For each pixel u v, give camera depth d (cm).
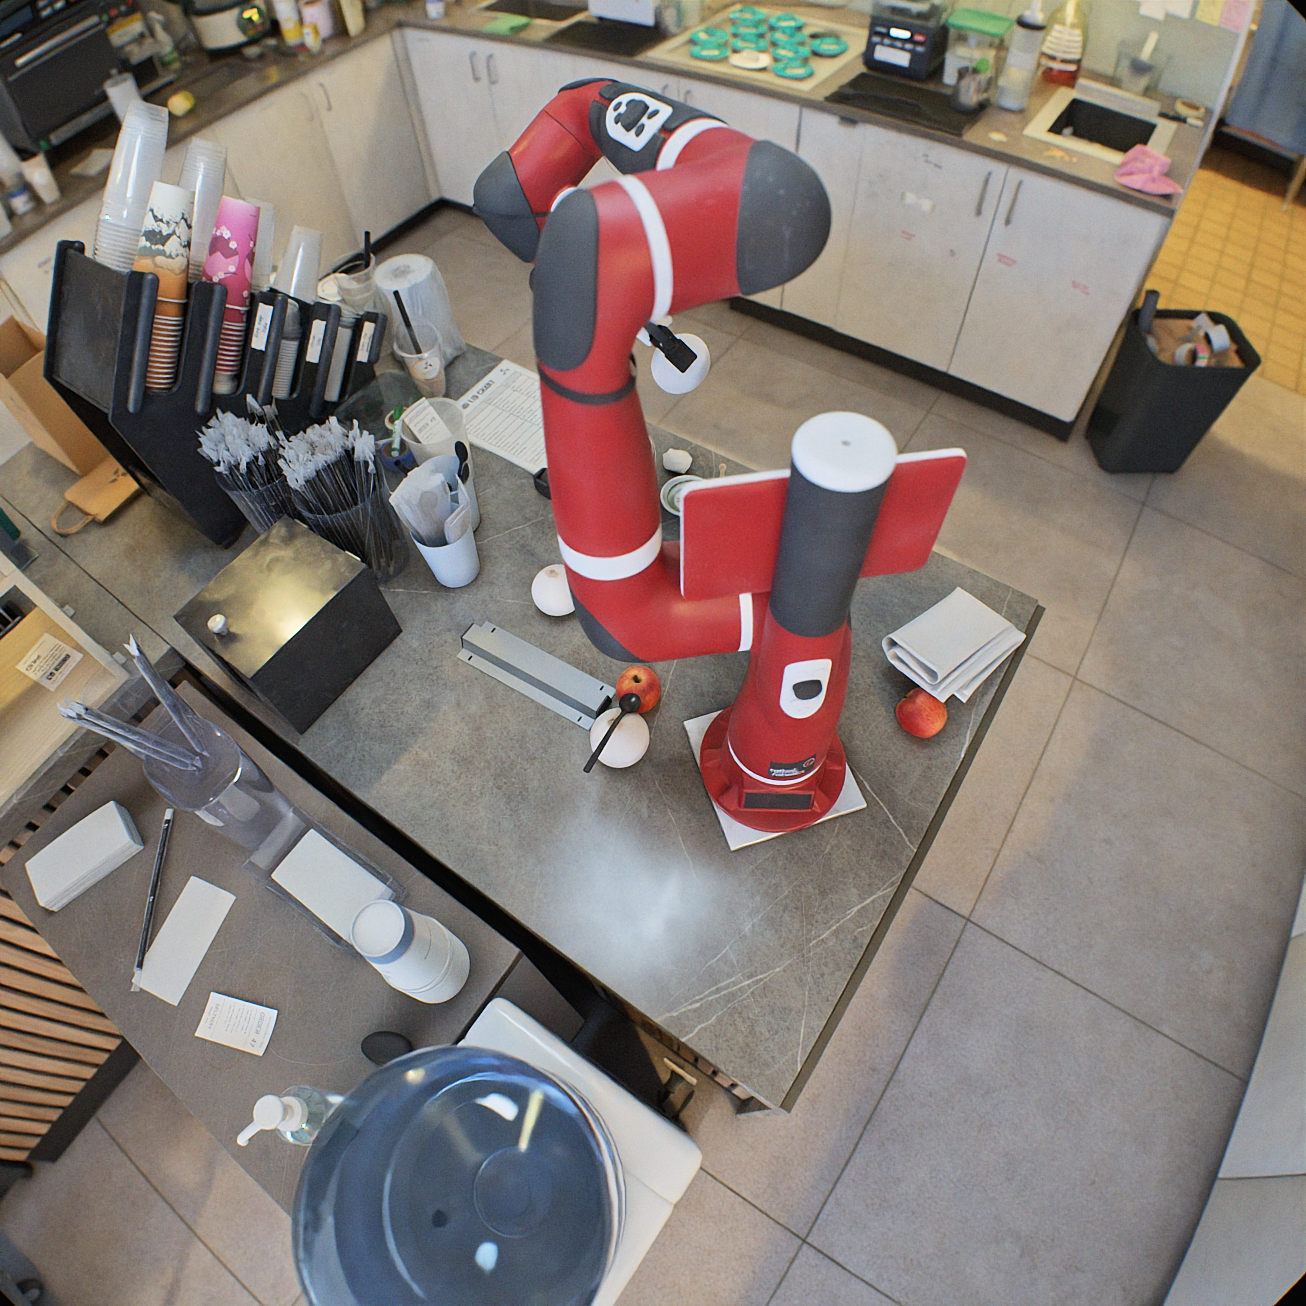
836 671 85.4
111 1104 169.4
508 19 279.7
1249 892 184.1
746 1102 154.3
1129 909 184.5
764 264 56.6
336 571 112.9
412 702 121.1
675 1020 95.2
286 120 279.3
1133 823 196.2
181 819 113.1
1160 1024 169.7
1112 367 245.7
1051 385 255.6
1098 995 174.4
